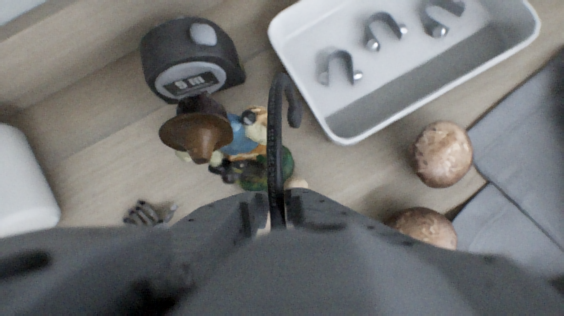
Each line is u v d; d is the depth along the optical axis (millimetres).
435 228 212
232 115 160
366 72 268
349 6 280
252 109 164
